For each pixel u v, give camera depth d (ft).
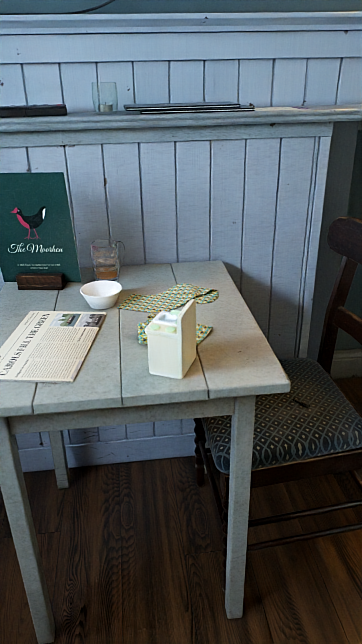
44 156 4.362
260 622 4.235
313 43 4.530
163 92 4.597
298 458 3.882
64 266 4.290
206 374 3.106
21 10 4.252
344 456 4.014
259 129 4.456
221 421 4.091
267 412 4.165
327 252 5.555
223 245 4.928
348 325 4.602
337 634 4.134
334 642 4.077
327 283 5.728
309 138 4.568
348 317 4.597
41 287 4.320
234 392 3.001
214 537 5.006
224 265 5.024
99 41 4.320
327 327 4.822
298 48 4.533
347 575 4.609
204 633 4.161
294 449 3.849
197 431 5.225
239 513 3.700
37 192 3.915
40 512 5.328
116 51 4.370
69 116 4.205
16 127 4.123
